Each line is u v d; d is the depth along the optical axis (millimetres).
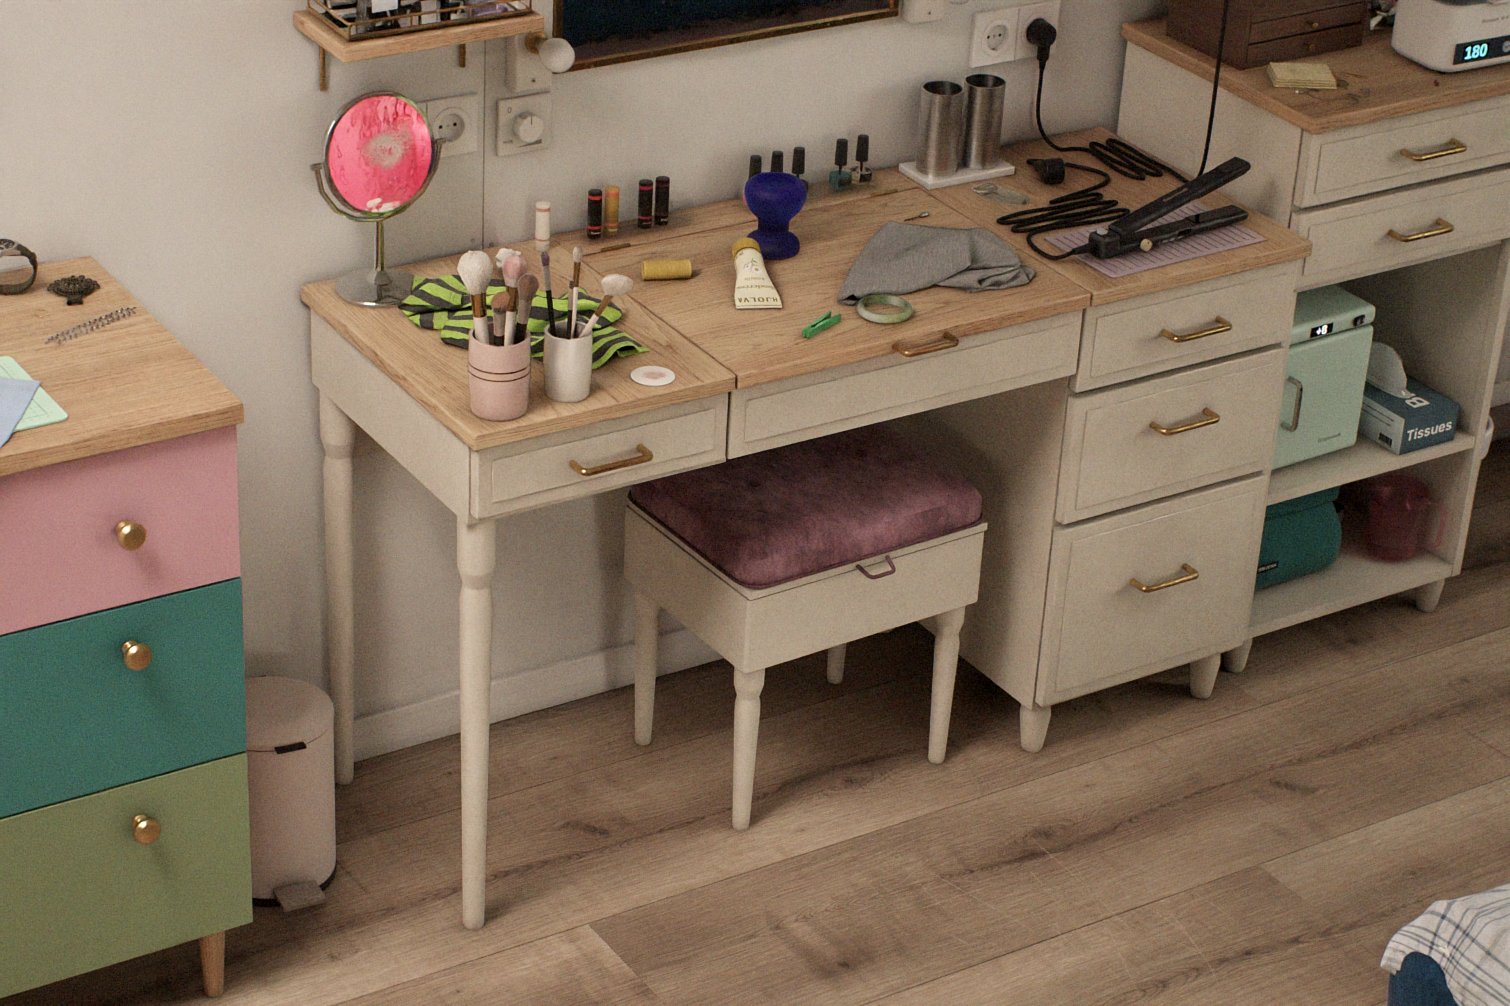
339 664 4330
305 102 3986
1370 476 5092
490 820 4371
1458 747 4663
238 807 3819
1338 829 4455
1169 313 4297
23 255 3758
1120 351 4277
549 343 3791
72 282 3786
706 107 4331
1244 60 4500
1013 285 4184
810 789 4480
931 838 4385
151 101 3867
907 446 4438
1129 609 4516
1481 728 4714
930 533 4309
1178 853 4382
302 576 4305
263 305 4083
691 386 3881
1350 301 4691
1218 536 4552
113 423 3497
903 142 4550
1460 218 4615
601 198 4229
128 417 3512
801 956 4128
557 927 4158
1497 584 5110
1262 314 4399
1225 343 4383
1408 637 4944
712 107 4337
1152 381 4342
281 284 4084
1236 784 4545
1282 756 4618
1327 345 4652
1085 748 4611
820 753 4564
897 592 4327
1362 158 4445
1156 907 4265
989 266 4200
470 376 3757
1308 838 4431
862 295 4109
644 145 4302
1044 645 4470
